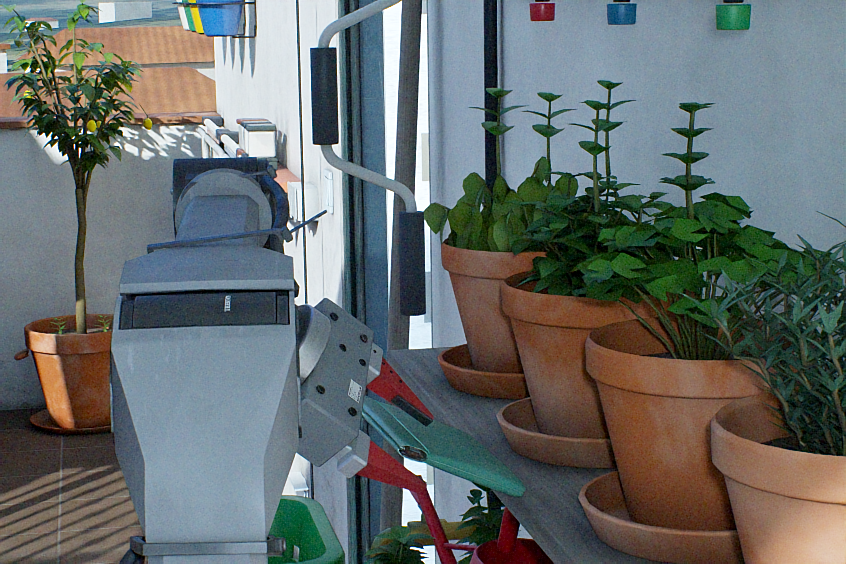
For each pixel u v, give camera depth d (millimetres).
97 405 5807
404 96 2349
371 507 3450
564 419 1259
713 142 1347
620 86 1573
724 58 1316
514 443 1272
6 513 4898
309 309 1088
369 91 3315
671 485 1037
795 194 1196
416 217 1818
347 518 3458
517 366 1465
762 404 911
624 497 1139
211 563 725
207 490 724
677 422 1018
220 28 4689
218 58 6110
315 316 1080
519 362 1464
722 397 1003
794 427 846
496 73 2008
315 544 1527
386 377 1146
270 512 738
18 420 5979
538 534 1120
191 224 904
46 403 5867
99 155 5743
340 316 1126
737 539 1013
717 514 1038
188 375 745
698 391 1003
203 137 5735
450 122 2307
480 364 1487
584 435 1256
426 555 3470
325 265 3597
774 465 808
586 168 1692
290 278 797
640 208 1237
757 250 1030
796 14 1180
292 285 797
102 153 6058
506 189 1465
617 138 1589
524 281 1292
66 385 5764
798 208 1192
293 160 4061
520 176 1950
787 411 844
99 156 5740
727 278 863
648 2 1485
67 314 6124
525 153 1923
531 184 1479
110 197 6088
